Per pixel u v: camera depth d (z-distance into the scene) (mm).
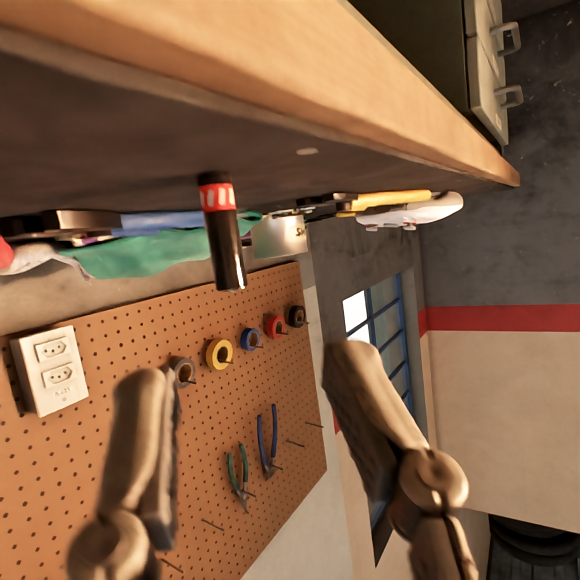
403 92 165
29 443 597
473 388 2571
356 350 100
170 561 808
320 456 1339
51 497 621
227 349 922
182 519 837
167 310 821
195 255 495
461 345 2553
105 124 88
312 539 1318
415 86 181
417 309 2456
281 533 1171
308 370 1290
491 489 2649
